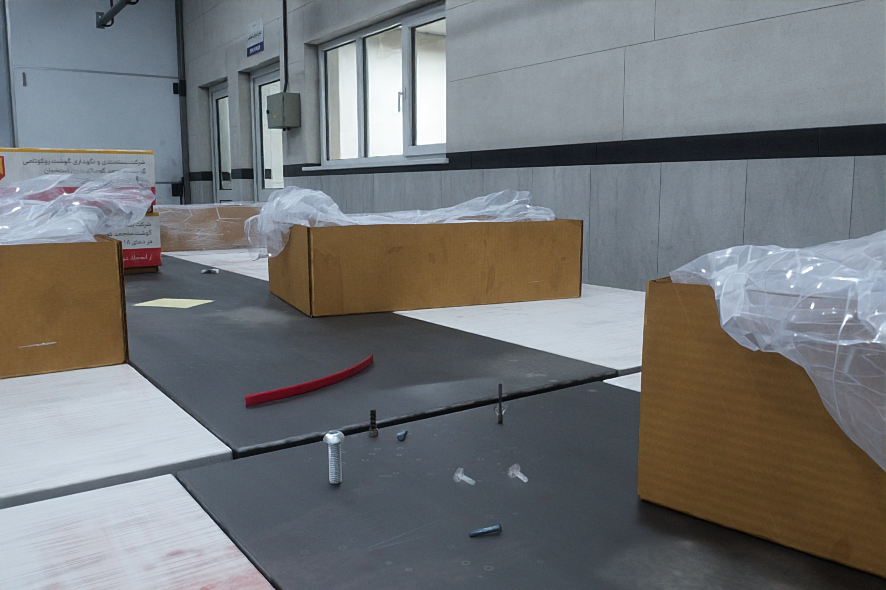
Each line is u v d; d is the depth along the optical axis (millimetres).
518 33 3704
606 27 3238
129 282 1853
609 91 3257
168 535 489
